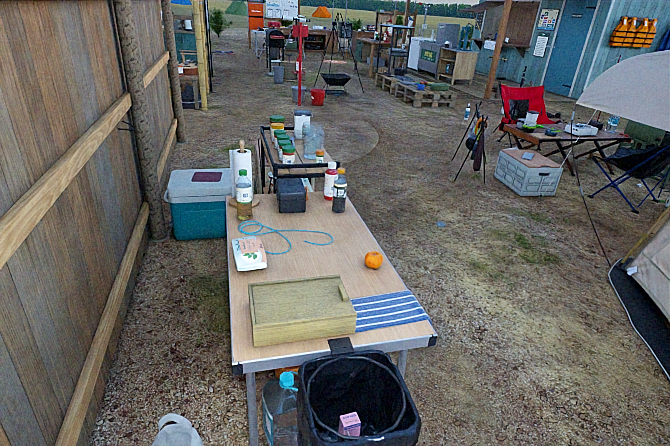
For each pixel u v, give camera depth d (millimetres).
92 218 1789
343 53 14445
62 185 1400
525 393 1953
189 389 1863
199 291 2488
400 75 9155
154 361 1994
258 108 6820
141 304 2354
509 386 1985
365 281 1393
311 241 1607
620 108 2940
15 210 1115
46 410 1260
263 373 1968
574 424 1818
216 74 9620
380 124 6340
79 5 1799
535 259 3048
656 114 2765
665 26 9012
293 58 13301
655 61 3059
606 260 3096
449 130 6268
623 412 1890
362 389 1199
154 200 2839
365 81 9986
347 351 1098
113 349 1966
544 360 2114
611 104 2996
